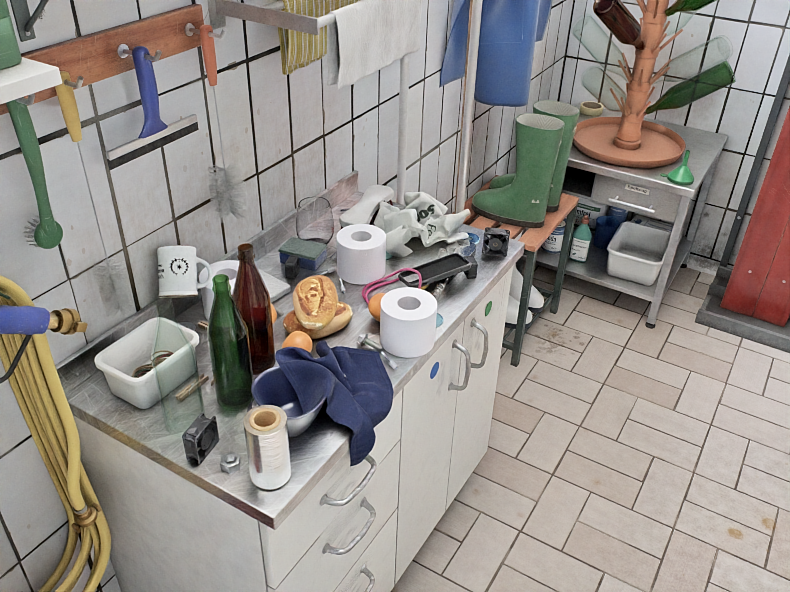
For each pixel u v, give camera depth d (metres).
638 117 2.749
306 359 1.316
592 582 2.005
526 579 2.007
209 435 1.213
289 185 1.746
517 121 2.345
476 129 2.607
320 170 1.840
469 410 1.928
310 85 1.692
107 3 1.167
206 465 1.205
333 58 1.373
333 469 1.306
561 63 3.177
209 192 1.513
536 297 2.840
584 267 3.034
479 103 2.556
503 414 2.524
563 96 3.277
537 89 3.020
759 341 2.871
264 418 1.142
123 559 1.572
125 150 1.212
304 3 1.423
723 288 3.076
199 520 1.277
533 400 2.584
